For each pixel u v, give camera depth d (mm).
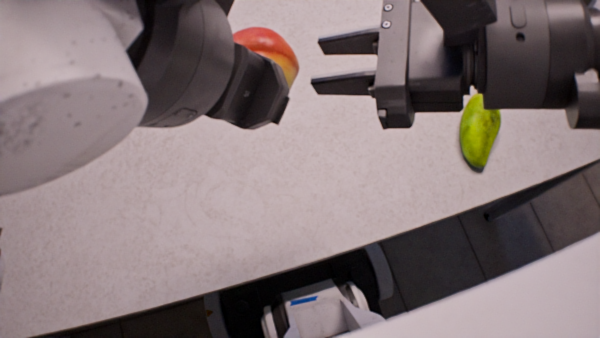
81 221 632
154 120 183
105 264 604
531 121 708
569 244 1350
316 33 789
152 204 645
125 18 112
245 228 629
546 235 1367
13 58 73
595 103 207
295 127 701
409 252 1352
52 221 632
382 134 696
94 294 584
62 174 124
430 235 1376
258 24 799
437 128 700
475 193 650
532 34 223
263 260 608
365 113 713
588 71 215
